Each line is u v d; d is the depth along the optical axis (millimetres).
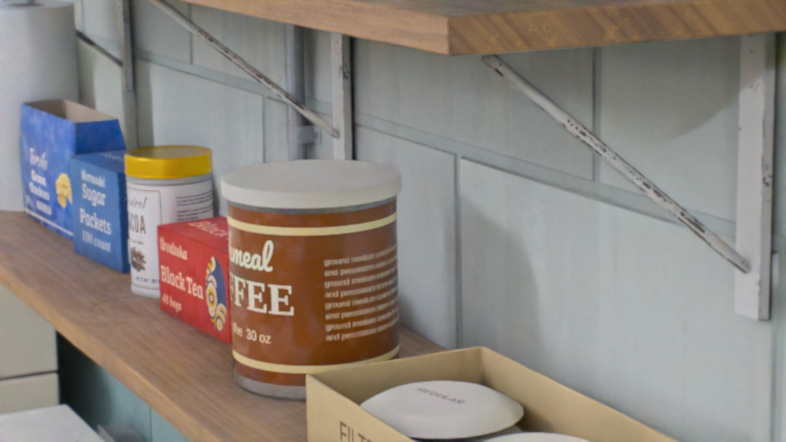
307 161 1415
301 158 1671
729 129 1097
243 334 1344
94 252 1789
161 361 1439
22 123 1991
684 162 1144
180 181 1621
